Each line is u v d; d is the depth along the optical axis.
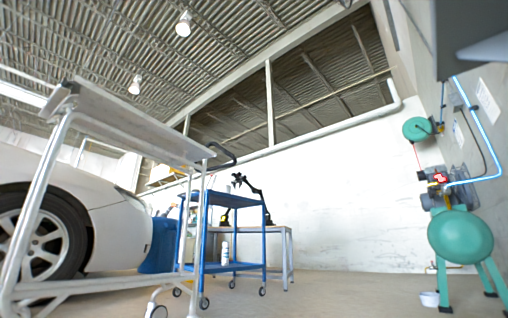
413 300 1.278
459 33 0.366
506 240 1.056
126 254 1.482
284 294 1.668
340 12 4.435
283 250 1.909
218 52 6.307
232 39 5.866
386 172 2.888
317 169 3.700
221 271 1.400
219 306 1.325
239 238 4.470
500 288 0.891
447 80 1.300
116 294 1.427
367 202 2.953
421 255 2.307
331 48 6.074
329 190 3.427
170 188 7.406
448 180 1.139
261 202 1.901
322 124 10.221
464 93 1.029
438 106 1.852
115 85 7.618
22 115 9.243
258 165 4.739
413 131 2.358
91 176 1.379
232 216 4.819
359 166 3.193
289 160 4.190
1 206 0.973
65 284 0.621
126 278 0.804
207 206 1.477
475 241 0.944
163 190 7.771
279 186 4.167
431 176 1.352
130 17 5.136
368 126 3.268
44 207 1.125
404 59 2.889
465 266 1.992
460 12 0.328
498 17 0.326
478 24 0.344
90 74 6.979
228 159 13.375
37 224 1.089
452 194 1.225
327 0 4.709
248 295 1.640
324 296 1.557
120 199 1.513
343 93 8.018
